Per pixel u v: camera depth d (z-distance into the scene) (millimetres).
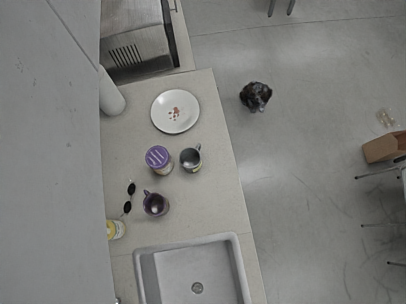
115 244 806
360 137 1831
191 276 934
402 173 1281
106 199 857
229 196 842
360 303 1451
